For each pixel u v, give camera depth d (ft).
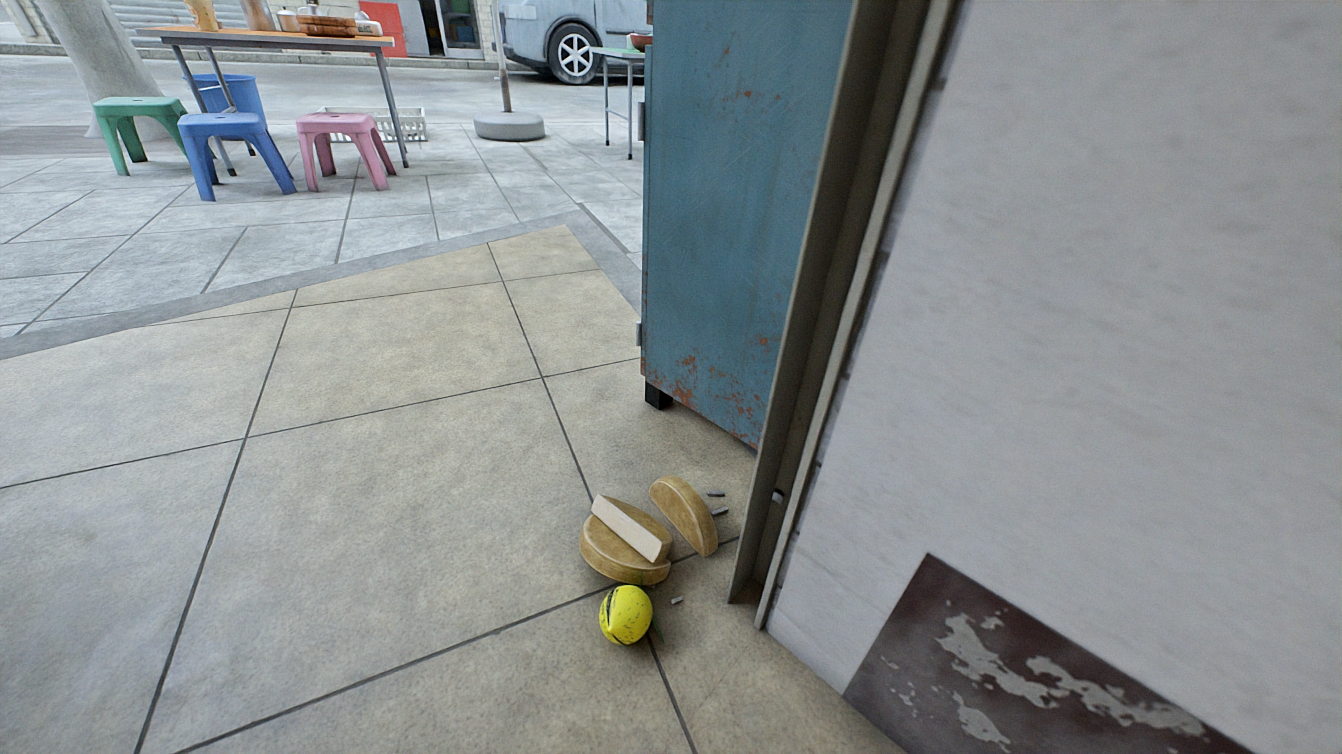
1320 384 0.700
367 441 2.718
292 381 3.114
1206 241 0.720
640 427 2.945
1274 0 0.601
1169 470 0.860
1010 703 1.285
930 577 1.300
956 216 0.929
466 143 9.305
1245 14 0.619
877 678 1.612
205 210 5.549
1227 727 0.960
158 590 1.970
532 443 2.780
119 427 2.697
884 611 1.476
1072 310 0.863
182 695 1.679
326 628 1.887
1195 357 0.778
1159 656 0.993
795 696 1.786
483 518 2.344
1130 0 0.679
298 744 1.586
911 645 1.447
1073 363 0.894
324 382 3.124
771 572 1.760
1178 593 0.926
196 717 1.629
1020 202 0.853
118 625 1.852
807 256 1.178
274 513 2.299
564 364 3.445
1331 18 0.579
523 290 4.355
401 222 5.594
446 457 2.654
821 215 1.139
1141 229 0.762
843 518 1.439
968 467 1.112
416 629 1.903
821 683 1.827
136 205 5.552
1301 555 0.786
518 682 1.771
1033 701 1.234
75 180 6.157
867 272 1.072
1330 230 0.640
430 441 2.747
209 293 3.981
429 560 2.147
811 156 1.769
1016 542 1.105
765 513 1.884
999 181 0.861
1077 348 0.881
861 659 1.639
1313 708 0.854
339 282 4.277
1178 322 0.776
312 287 4.172
